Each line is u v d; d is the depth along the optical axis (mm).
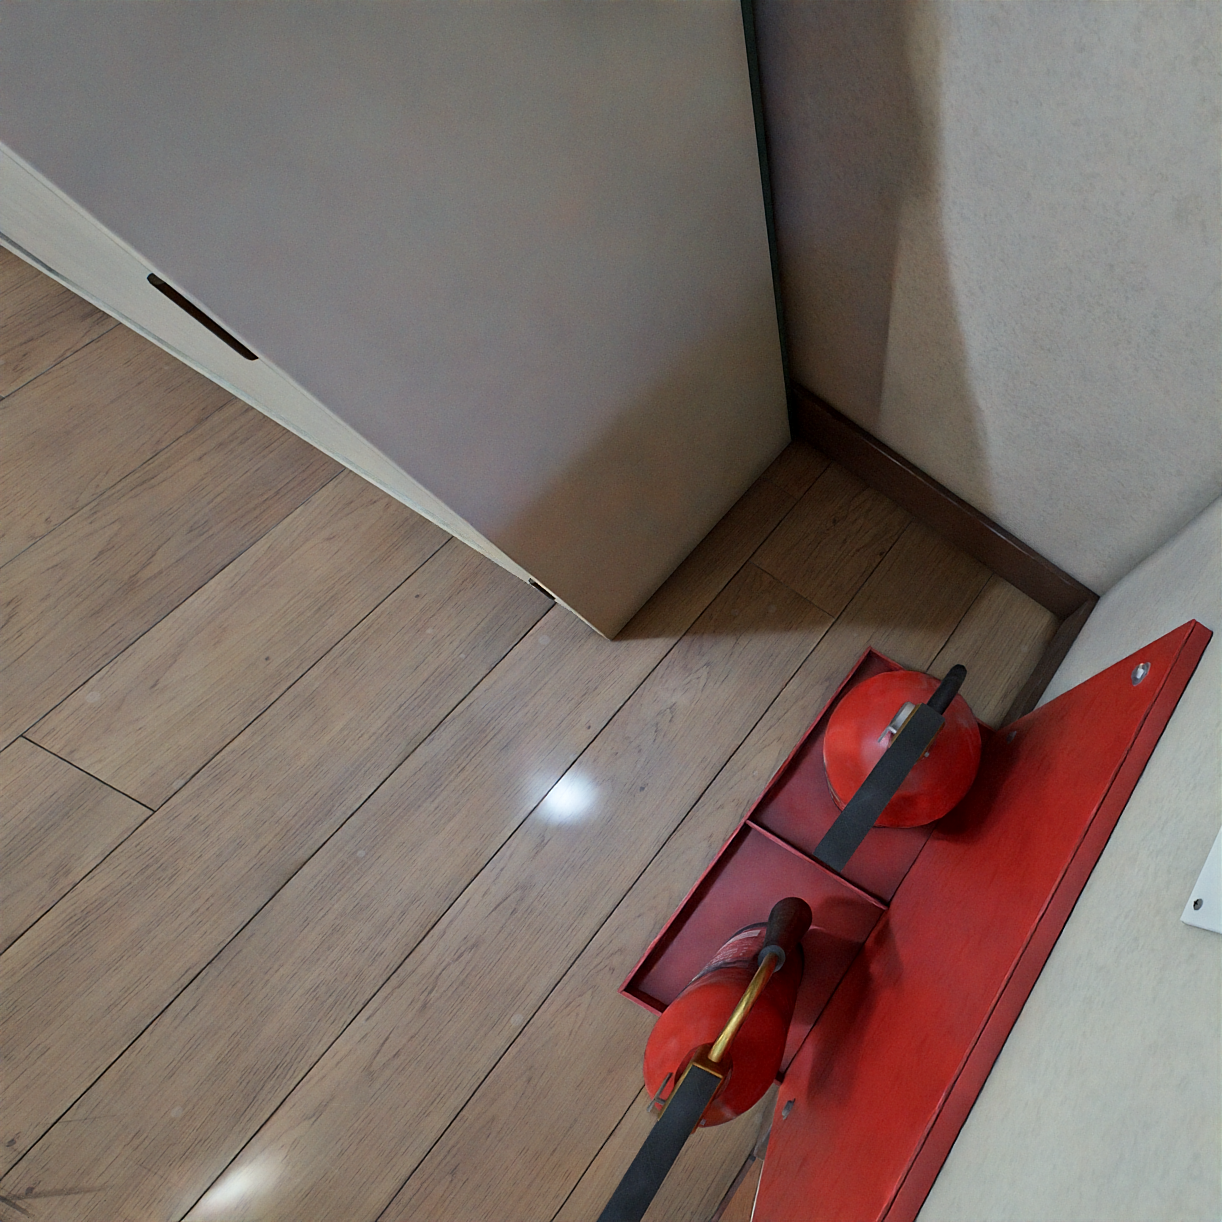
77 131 262
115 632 779
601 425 637
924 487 988
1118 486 775
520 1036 794
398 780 820
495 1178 758
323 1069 740
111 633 778
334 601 845
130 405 835
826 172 620
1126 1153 222
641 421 688
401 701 839
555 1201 767
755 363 820
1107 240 530
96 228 297
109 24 253
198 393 858
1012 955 373
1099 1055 271
